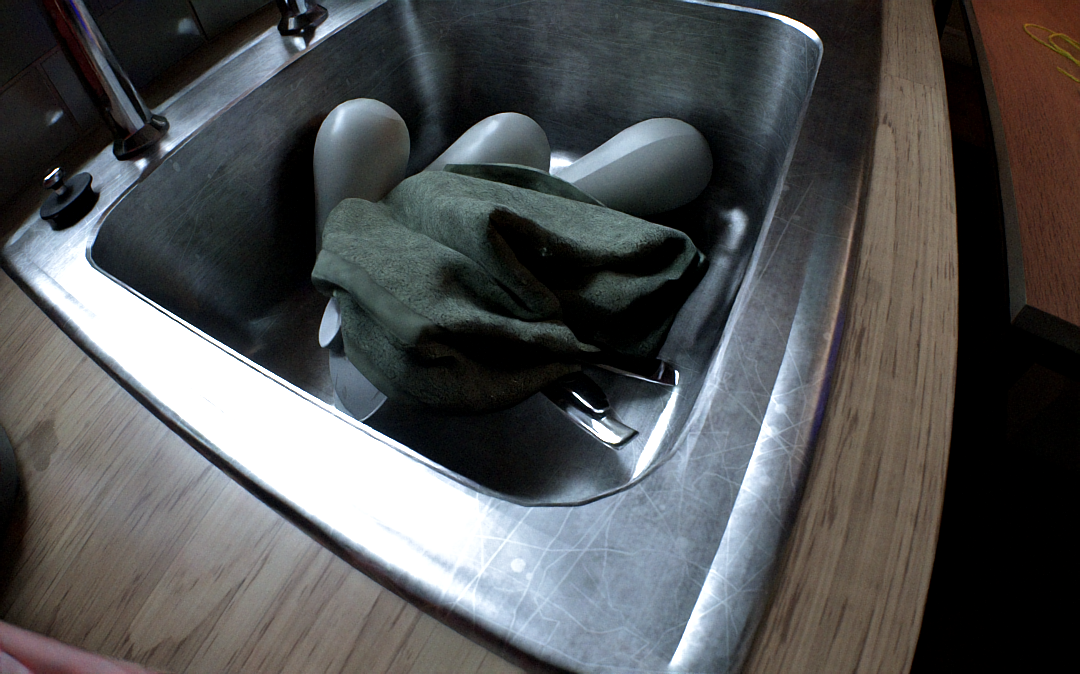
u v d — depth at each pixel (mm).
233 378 192
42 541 159
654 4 371
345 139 373
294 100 386
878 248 199
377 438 172
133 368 199
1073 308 311
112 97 290
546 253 332
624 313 350
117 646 136
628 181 405
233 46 426
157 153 315
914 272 190
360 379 306
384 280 290
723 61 379
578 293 349
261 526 158
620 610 133
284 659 134
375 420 314
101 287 238
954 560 703
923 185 219
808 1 362
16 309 245
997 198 454
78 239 270
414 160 529
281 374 411
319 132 384
